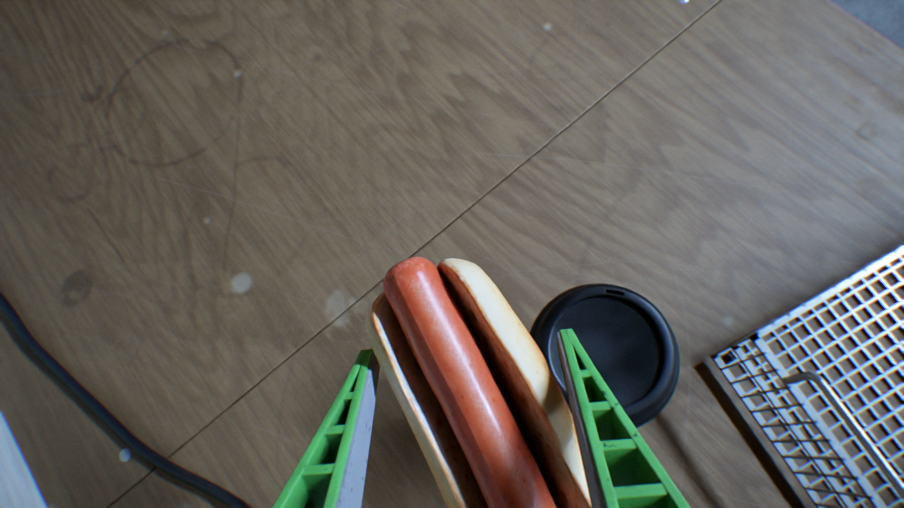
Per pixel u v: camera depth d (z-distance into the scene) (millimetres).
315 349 372
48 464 369
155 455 357
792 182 369
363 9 459
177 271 403
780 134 381
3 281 418
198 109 447
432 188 400
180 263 405
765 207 366
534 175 393
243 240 405
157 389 377
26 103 472
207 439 362
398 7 455
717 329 346
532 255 375
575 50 422
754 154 379
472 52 433
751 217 365
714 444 325
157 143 441
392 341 183
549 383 177
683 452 326
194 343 384
